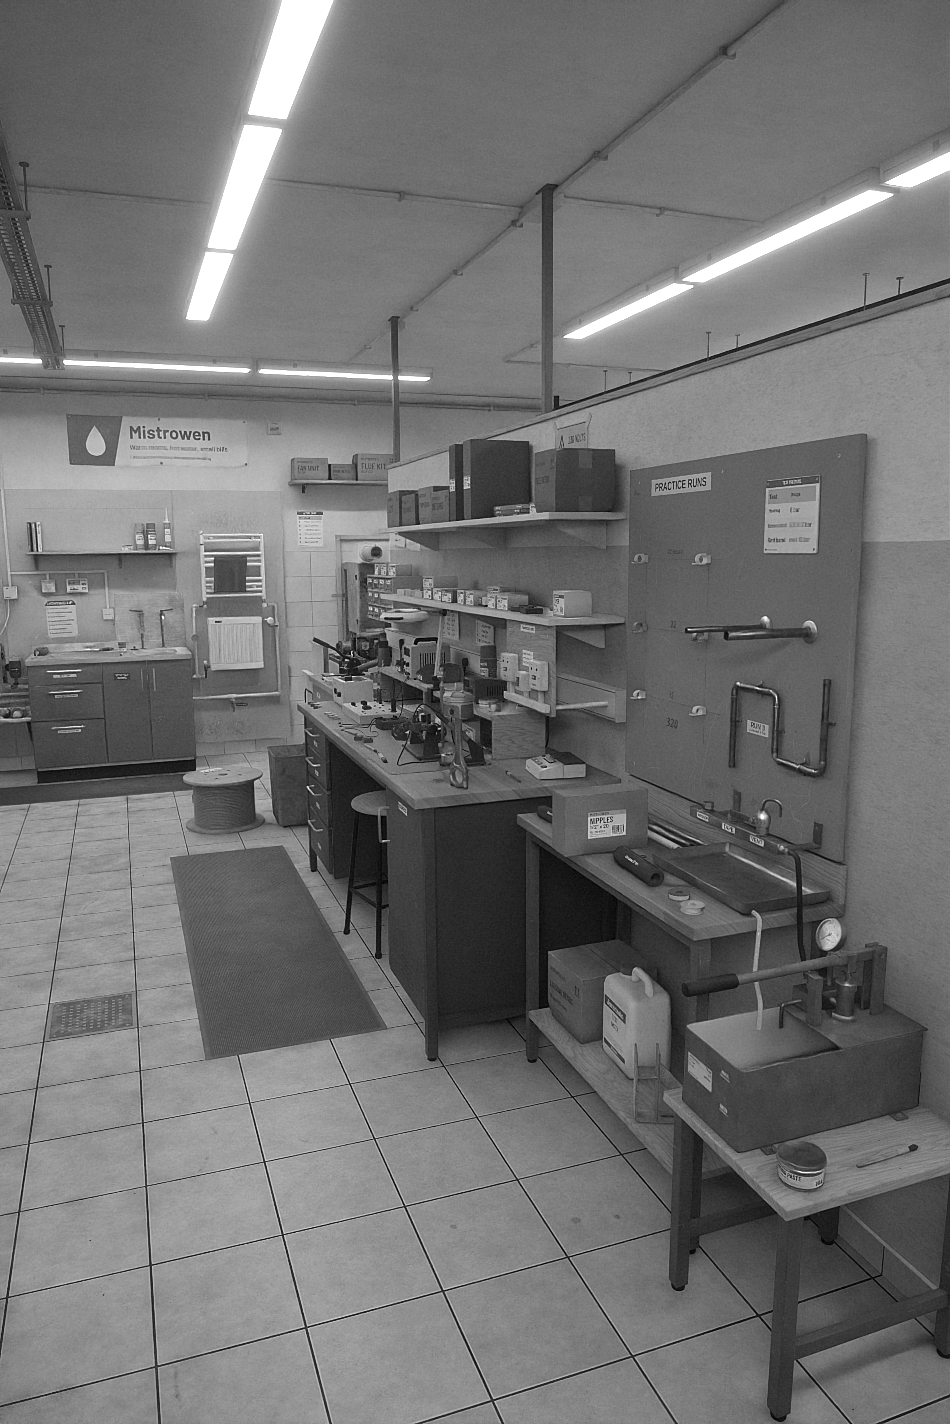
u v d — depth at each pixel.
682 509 2.638
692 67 2.541
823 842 2.184
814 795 2.203
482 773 3.221
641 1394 1.830
